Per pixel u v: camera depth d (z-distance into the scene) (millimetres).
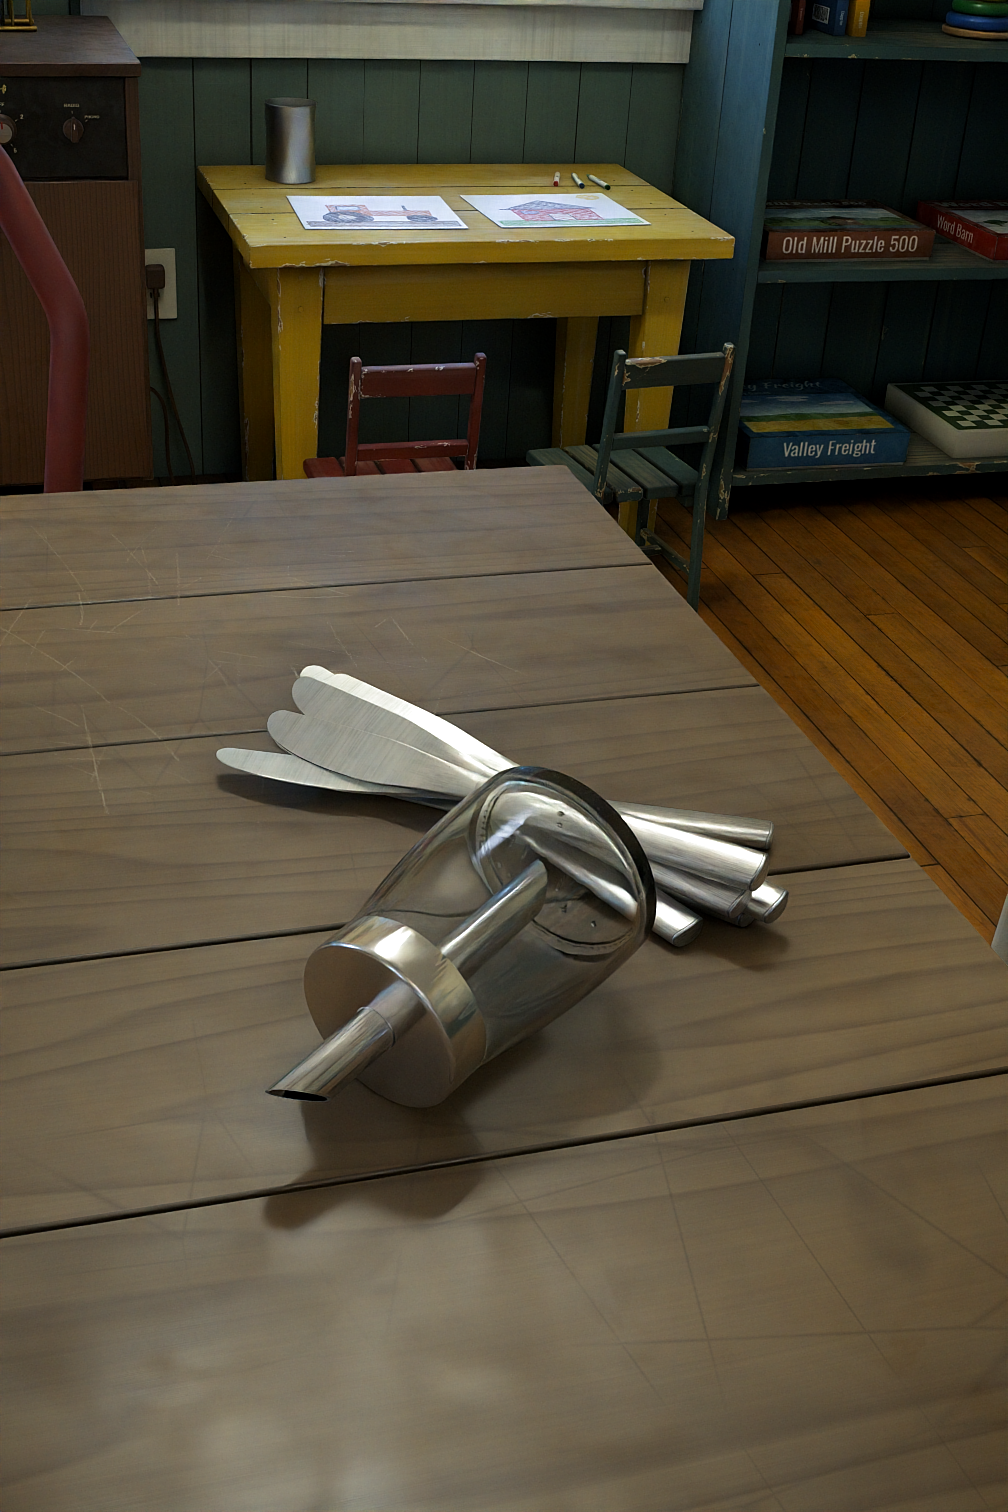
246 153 2776
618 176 2844
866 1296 482
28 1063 547
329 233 2412
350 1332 461
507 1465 428
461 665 798
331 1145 523
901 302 3224
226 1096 539
